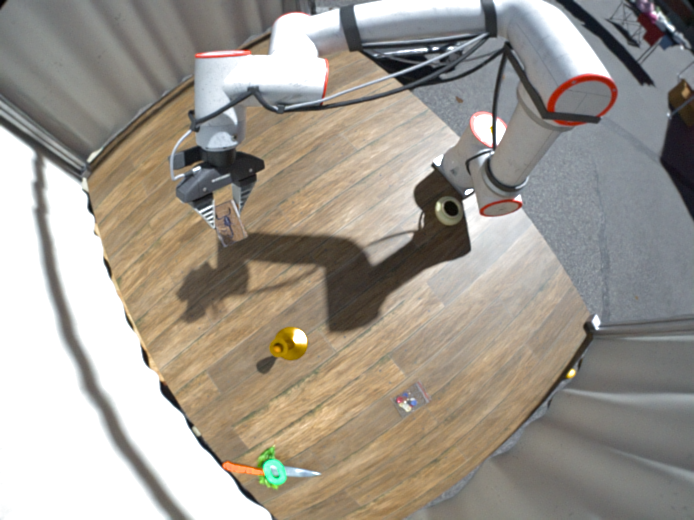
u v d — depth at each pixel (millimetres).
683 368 336
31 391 286
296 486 691
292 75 333
